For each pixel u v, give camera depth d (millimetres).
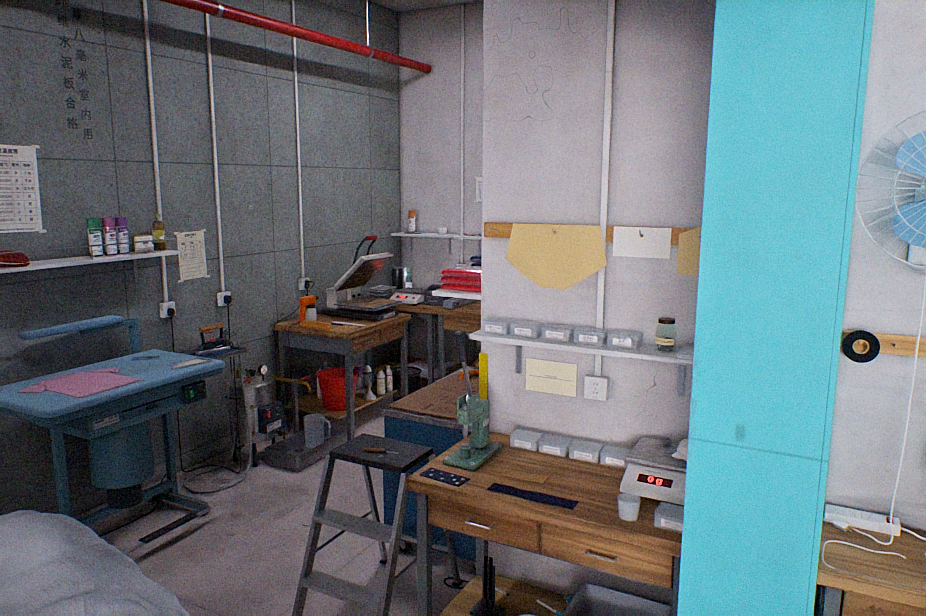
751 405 1392
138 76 3918
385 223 6220
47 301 3566
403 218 6423
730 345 1393
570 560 2171
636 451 2382
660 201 2415
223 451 4721
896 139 2022
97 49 3690
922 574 1886
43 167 3491
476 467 2471
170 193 4173
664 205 2411
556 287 2593
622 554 2084
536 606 2701
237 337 4752
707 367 1421
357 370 5119
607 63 2415
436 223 6264
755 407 1389
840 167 1256
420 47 6070
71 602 1083
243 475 4335
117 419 3249
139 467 3509
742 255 1357
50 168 3522
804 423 1350
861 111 1227
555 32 2500
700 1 2258
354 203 5791
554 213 2606
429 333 5708
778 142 1297
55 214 3565
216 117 4433
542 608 2688
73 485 3778
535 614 2651
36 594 1082
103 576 1167
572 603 2490
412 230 6305
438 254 6303
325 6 5265
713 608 1493
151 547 3478
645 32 2354
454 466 2492
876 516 2149
